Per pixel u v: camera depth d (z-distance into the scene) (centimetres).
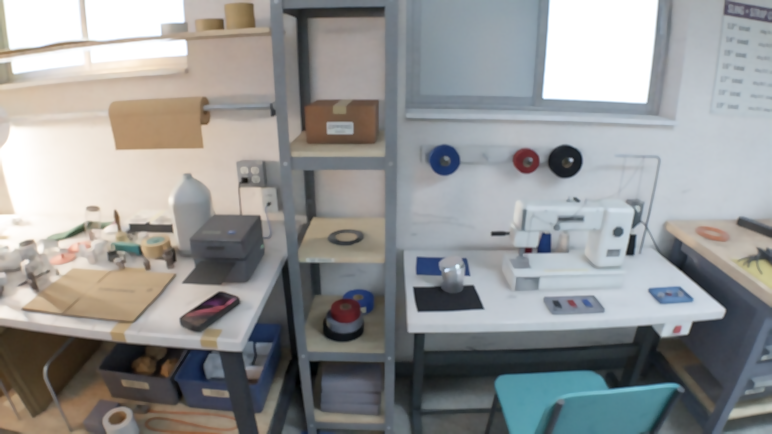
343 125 142.2
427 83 181.3
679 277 157.3
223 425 153.6
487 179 176.8
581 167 166.4
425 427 181.1
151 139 152.8
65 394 159.3
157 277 132.7
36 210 186.2
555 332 202.7
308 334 166.7
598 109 178.8
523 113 169.2
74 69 179.4
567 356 178.0
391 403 166.9
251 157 175.4
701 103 163.0
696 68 158.2
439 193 179.3
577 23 167.9
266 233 169.7
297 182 178.8
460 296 150.3
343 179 178.0
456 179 177.0
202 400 158.7
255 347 195.4
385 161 132.8
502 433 176.1
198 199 143.2
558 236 185.0
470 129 169.9
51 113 153.8
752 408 146.4
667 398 99.6
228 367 112.2
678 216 180.8
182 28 145.3
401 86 164.7
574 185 176.9
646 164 172.9
